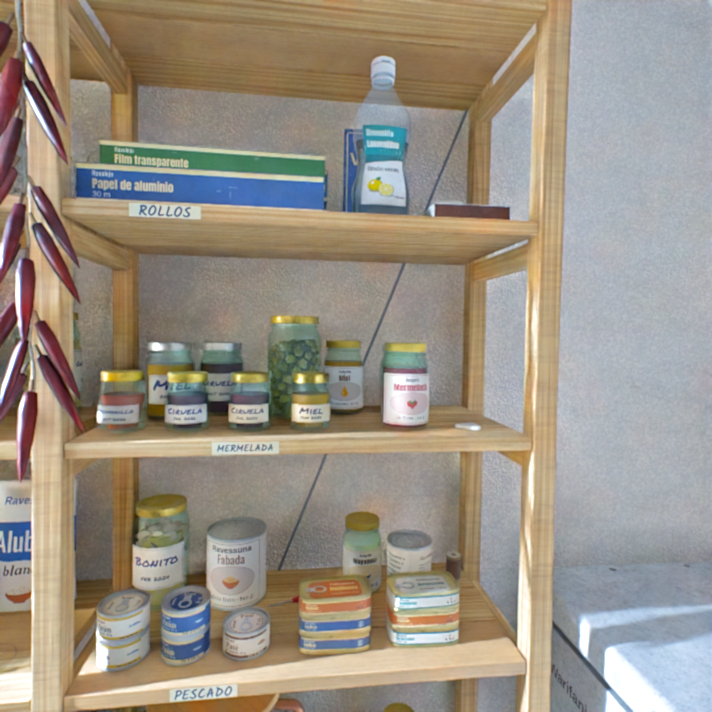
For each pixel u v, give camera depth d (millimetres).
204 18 674
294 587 863
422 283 959
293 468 942
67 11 598
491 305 979
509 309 984
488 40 713
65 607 607
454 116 954
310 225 619
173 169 612
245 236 694
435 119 949
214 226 631
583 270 1001
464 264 936
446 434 674
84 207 583
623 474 1031
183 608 670
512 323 986
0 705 595
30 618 765
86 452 595
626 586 869
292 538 923
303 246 767
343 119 927
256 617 714
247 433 660
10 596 780
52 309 582
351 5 642
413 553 781
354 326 946
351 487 958
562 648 818
